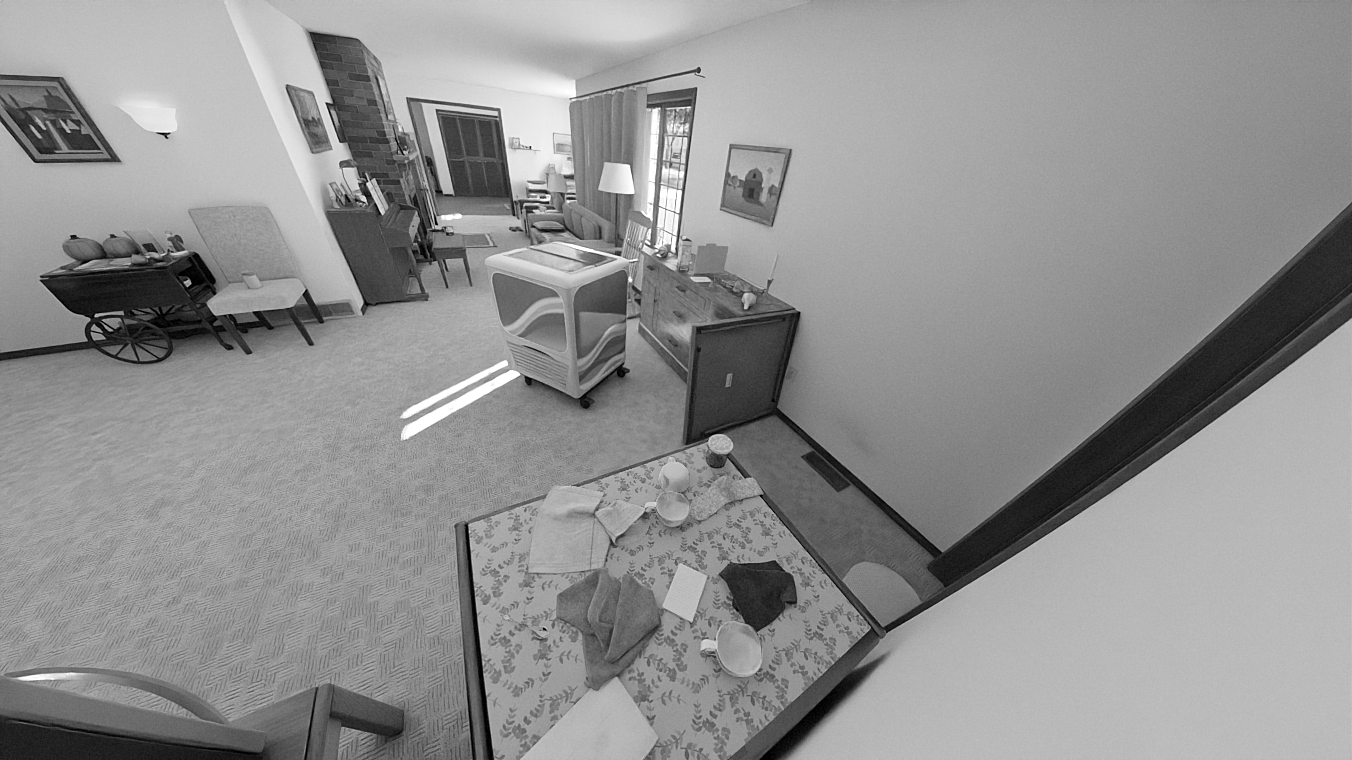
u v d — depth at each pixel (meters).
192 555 1.301
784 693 0.638
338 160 3.306
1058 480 1.156
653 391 2.663
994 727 0.255
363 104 3.574
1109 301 1.023
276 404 2.065
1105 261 1.011
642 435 2.246
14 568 1.136
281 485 1.622
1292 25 0.632
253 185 2.284
